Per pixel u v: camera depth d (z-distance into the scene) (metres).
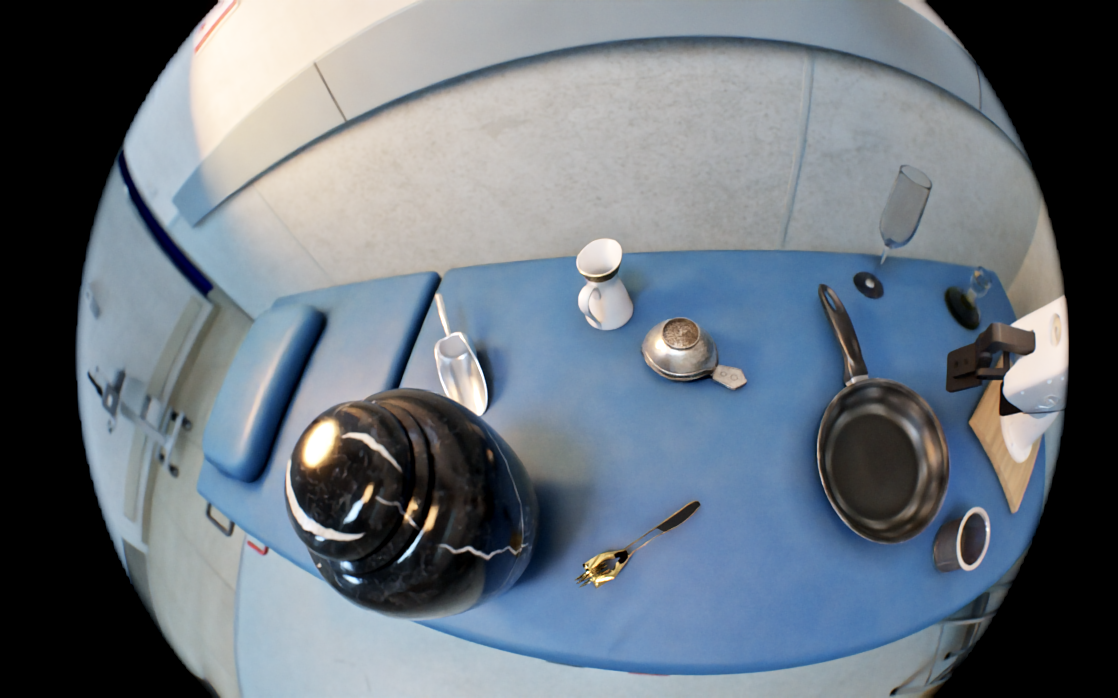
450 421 0.244
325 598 0.918
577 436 0.452
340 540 0.166
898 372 0.387
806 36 0.312
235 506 0.496
